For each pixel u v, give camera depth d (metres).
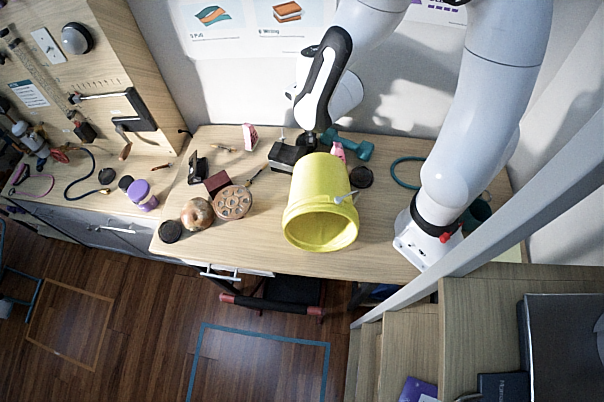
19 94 0.708
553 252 0.582
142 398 1.232
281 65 0.739
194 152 0.848
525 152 0.733
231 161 0.883
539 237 0.646
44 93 0.708
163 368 1.316
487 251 0.262
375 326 0.974
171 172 0.942
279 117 0.927
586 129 0.131
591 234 0.460
